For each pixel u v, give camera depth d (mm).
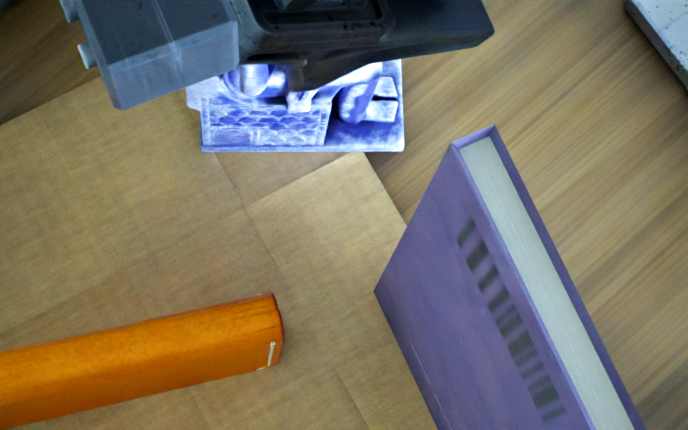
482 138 336
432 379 478
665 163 544
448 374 448
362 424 506
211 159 524
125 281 511
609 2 558
